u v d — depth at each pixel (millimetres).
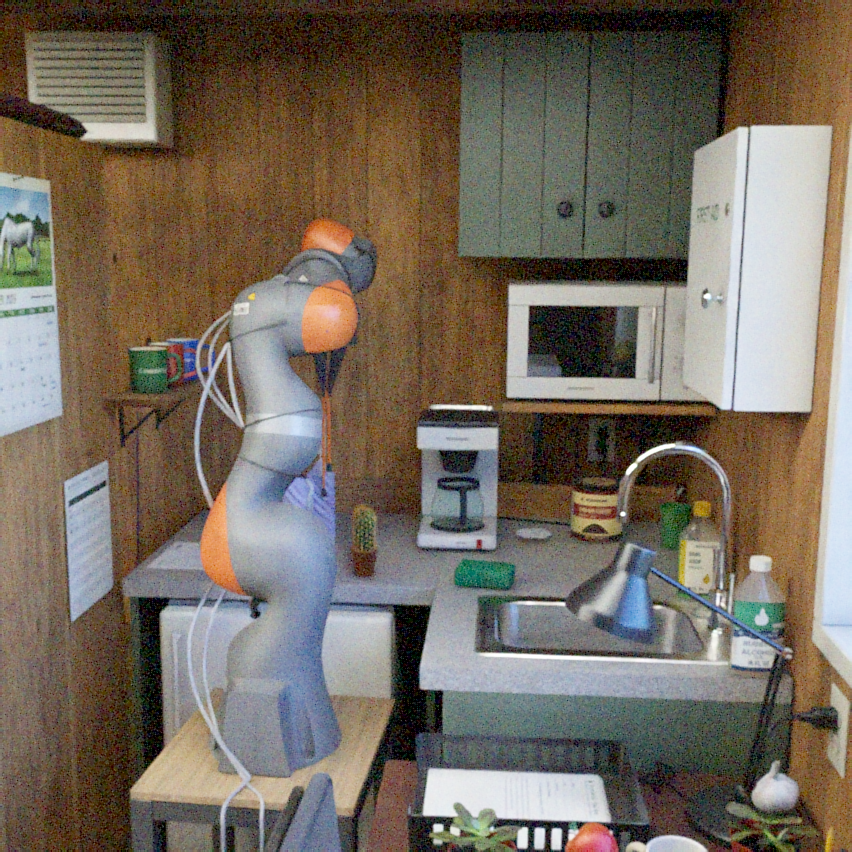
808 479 1658
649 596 1466
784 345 1630
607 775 1704
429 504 2603
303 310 1792
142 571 2264
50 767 1948
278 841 1292
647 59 2299
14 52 2689
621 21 2574
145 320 2784
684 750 1743
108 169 2723
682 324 2283
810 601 1640
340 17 2619
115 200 2735
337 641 2177
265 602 2248
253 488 1783
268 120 2674
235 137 2687
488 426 2376
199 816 1703
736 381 1644
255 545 1748
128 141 2542
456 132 2645
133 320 2786
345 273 2027
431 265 2706
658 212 2351
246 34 2642
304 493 2358
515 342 2328
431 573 2266
